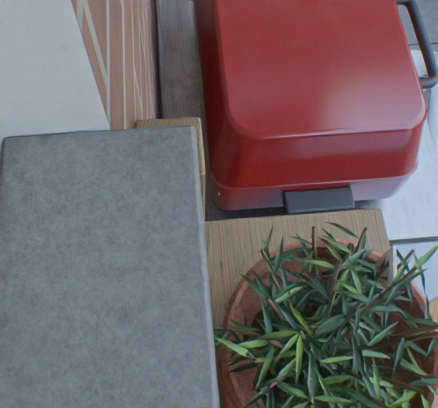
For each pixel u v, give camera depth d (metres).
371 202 0.832
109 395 0.193
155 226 0.220
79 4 0.183
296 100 0.649
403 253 0.693
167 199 0.226
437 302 0.663
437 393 0.251
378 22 0.704
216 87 0.686
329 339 0.239
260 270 0.279
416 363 0.257
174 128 0.240
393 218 0.822
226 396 0.337
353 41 0.690
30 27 0.177
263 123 0.634
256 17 0.702
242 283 0.275
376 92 0.658
